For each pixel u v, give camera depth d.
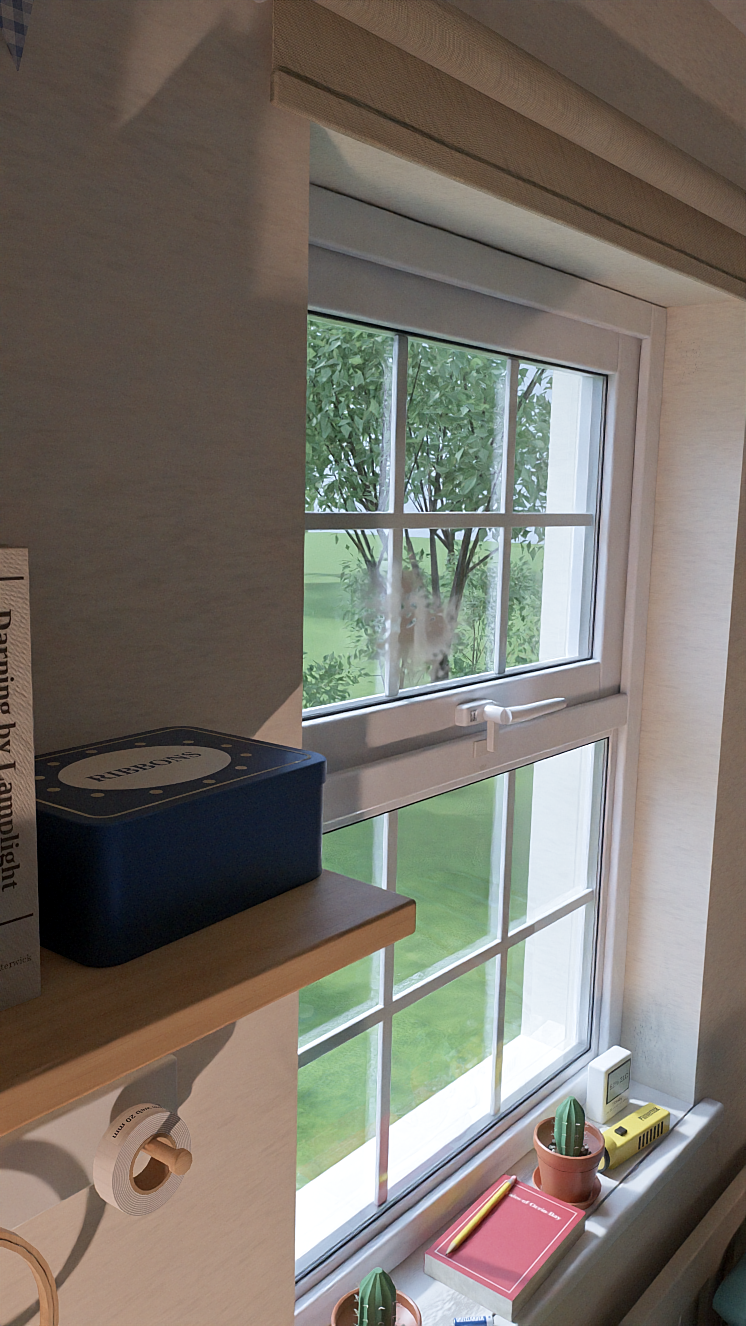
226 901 0.520
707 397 1.415
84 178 0.597
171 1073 0.706
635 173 1.027
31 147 0.570
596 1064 1.483
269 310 0.717
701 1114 1.514
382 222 0.971
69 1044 0.402
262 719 0.758
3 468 0.580
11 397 0.579
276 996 0.478
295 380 0.744
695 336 1.417
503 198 0.889
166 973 0.462
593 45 0.992
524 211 0.974
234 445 0.707
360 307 0.989
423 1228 1.231
